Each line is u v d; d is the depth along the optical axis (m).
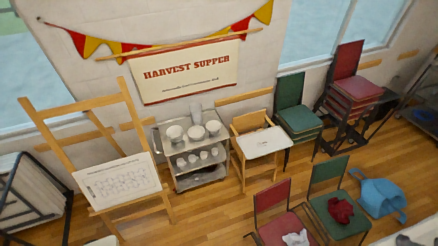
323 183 2.458
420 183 2.407
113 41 1.486
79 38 1.403
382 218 2.159
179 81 1.868
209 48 1.747
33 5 1.231
